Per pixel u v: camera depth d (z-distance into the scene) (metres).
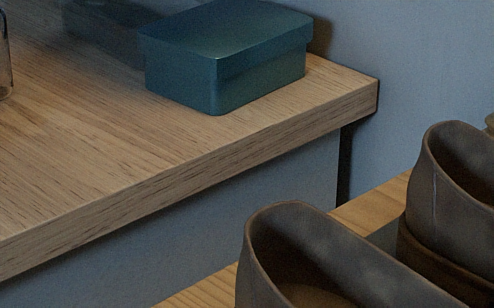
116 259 0.676
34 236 0.595
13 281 0.615
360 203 0.607
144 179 0.647
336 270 0.459
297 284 0.470
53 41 0.855
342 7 0.811
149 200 0.657
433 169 0.494
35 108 0.735
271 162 0.763
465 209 0.481
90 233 0.628
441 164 0.539
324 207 0.838
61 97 0.754
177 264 0.725
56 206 0.612
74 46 0.846
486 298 0.488
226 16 0.780
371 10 0.790
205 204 0.724
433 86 0.770
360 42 0.810
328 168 0.822
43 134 0.698
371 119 0.829
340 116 0.782
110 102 0.748
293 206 0.444
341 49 0.828
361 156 0.852
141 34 0.743
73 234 0.618
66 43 0.852
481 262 0.485
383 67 0.801
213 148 0.687
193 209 0.716
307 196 0.814
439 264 0.502
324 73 0.810
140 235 0.685
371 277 0.444
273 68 0.764
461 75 0.747
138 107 0.742
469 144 0.529
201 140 0.697
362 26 0.802
